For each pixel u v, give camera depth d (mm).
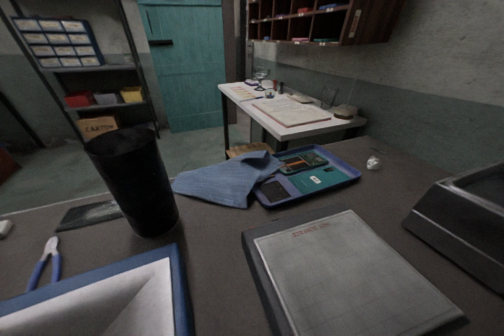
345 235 298
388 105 660
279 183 496
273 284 243
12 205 1542
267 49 1321
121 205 318
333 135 926
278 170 545
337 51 803
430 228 335
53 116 2205
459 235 303
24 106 2080
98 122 2125
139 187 297
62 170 1923
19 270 333
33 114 2141
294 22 762
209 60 2187
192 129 2607
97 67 1847
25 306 233
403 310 219
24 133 2213
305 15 678
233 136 2465
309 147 626
